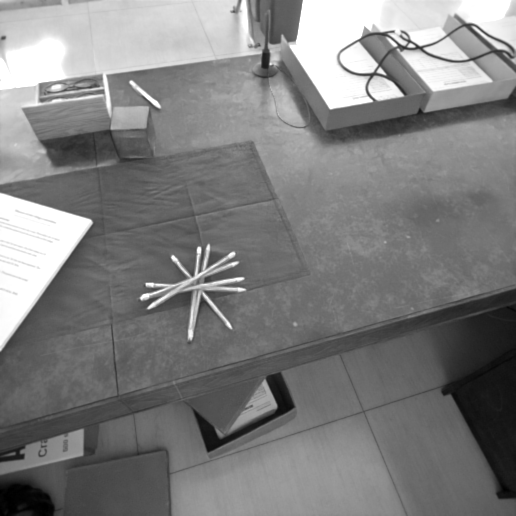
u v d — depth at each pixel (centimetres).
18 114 92.0
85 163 83.6
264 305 66.0
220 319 64.4
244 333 63.2
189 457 129.7
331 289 68.1
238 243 72.9
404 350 152.1
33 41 268.1
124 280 67.9
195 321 63.2
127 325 63.4
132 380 58.6
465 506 124.0
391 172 84.4
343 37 281.5
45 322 63.3
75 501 117.6
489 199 80.8
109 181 80.8
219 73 103.4
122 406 60.9
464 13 306.4
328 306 66.2
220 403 116.0
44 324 63.1
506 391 111.0
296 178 82.7
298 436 134.1
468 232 75.8
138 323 63.7
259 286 67.9
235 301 66.3
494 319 160.4
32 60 255.4
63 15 288.8
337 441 133.5
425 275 70.1
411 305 66.7
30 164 83.0
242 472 127.7
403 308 66.4
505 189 82.5
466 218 77.8
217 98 97.4
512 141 91.1
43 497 117.8
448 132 92.4
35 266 67.8
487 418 121.5
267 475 127.4
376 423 137.0
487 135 92.1
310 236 74.3
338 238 74.2
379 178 83.3
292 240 73.6
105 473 121.8
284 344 62.3
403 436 134.9
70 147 86.2
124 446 131.0
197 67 104.7
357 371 147.0
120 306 65.1
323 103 89.1
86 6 297.2
